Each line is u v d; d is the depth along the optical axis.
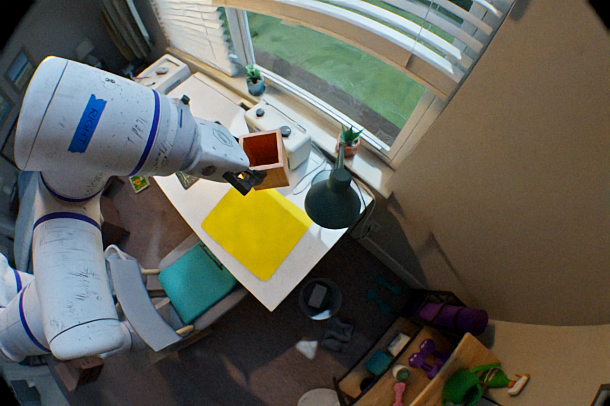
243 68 0.929
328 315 1.133
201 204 0.776
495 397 0.431
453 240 0.687
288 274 0.715
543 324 0.469
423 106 0.490
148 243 1.435
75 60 1.096
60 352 0.063
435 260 0.897
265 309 1.347
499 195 0.404
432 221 0.711
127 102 0.123
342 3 0.313
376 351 1.171
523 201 0.348
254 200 0.783
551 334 0.393
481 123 0.326
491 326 0.796
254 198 0.786
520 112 0.236
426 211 0.698
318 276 1.425
